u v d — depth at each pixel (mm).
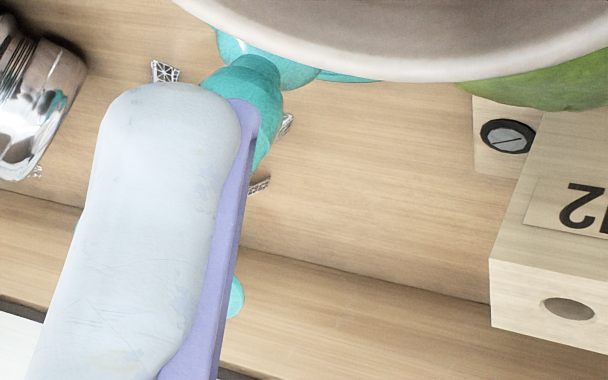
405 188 403
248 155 87
